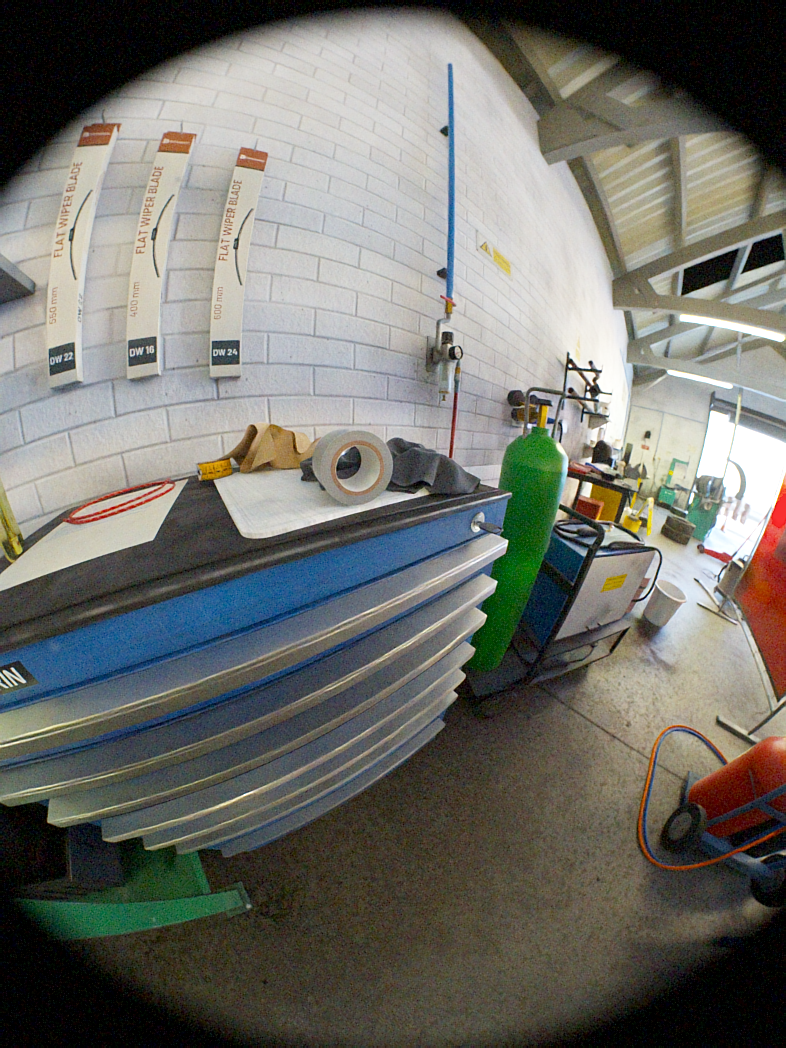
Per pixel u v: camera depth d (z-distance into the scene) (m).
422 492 0.256
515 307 0.821
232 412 0.427
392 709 0.292
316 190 0.243
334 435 0.188
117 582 0.092
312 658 0.192
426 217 0.418
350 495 0.202
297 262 0.342
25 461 0.145
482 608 0.830
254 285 0.322
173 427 0.357
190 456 0.403
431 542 0.243
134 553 0.122
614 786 0.485
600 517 2.618
